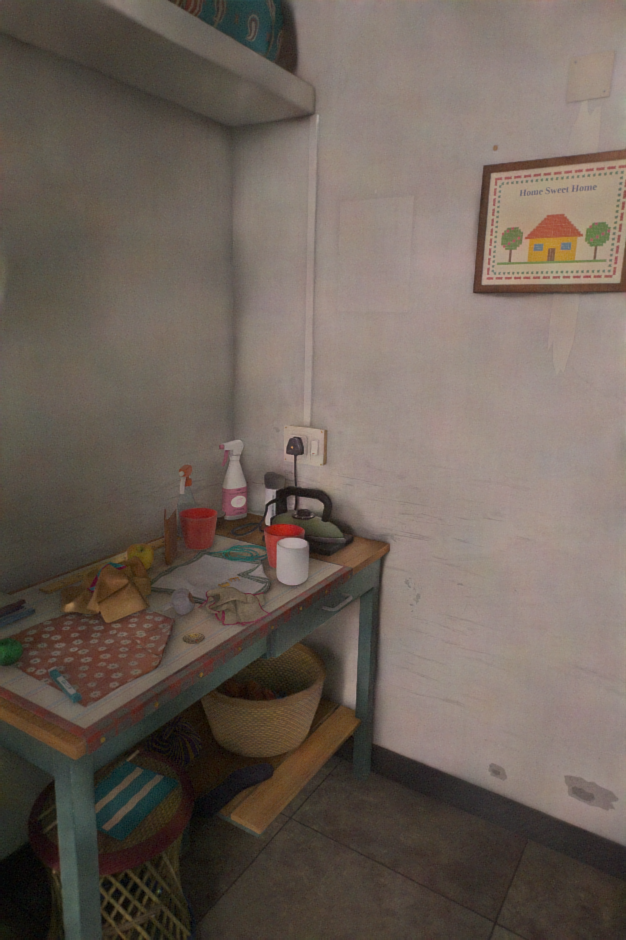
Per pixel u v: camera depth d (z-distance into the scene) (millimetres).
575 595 1691
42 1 1215
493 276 1638
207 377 2049
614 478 1589
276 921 1612
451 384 1764
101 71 1550
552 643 1747
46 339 1547
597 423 1587
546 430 1653
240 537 1959
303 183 1891
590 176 1485
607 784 1740
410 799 2024
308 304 1940
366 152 1773
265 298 2034
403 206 1745
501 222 1604
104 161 1616
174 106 1782
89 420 1686
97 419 1707
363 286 1849
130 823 1372
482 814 1946
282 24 1670
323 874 1747
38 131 1459
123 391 1768
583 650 1707
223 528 2035
